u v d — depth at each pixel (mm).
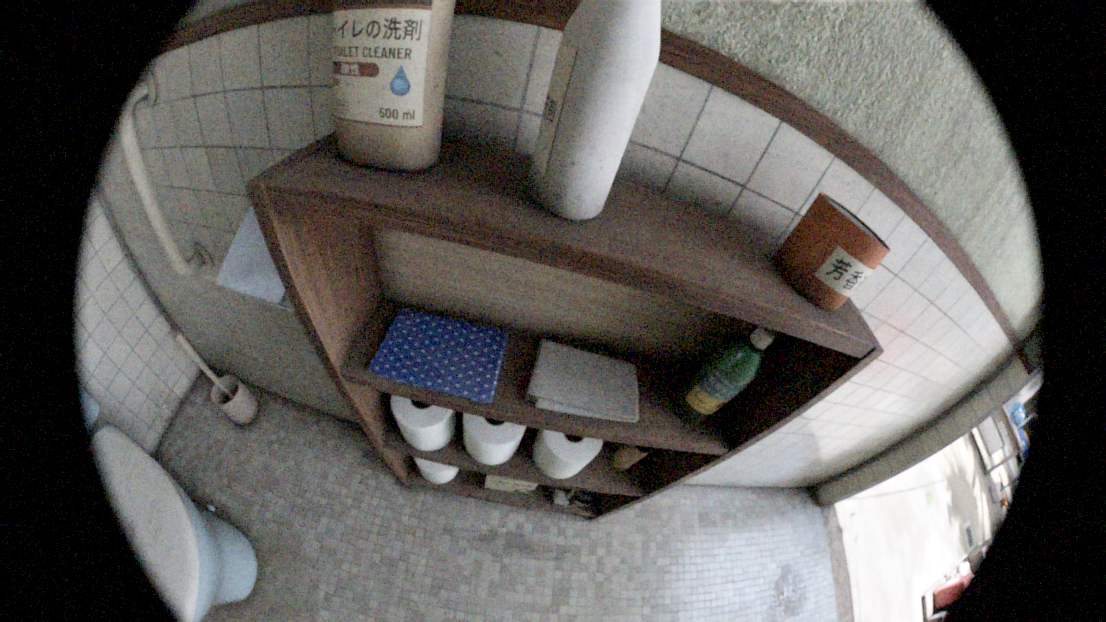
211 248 378
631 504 640
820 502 988
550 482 554
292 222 200
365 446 806
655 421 396
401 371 344
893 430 663
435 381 349
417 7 120
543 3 178
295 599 473
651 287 200
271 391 796
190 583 188
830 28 151
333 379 341
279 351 595
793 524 923
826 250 203
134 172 190
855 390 510
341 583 548
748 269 230
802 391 298
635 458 541
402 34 129
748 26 172
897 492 1101
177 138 227
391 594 574
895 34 127
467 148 251
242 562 421
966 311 319
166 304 532
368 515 687
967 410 505
